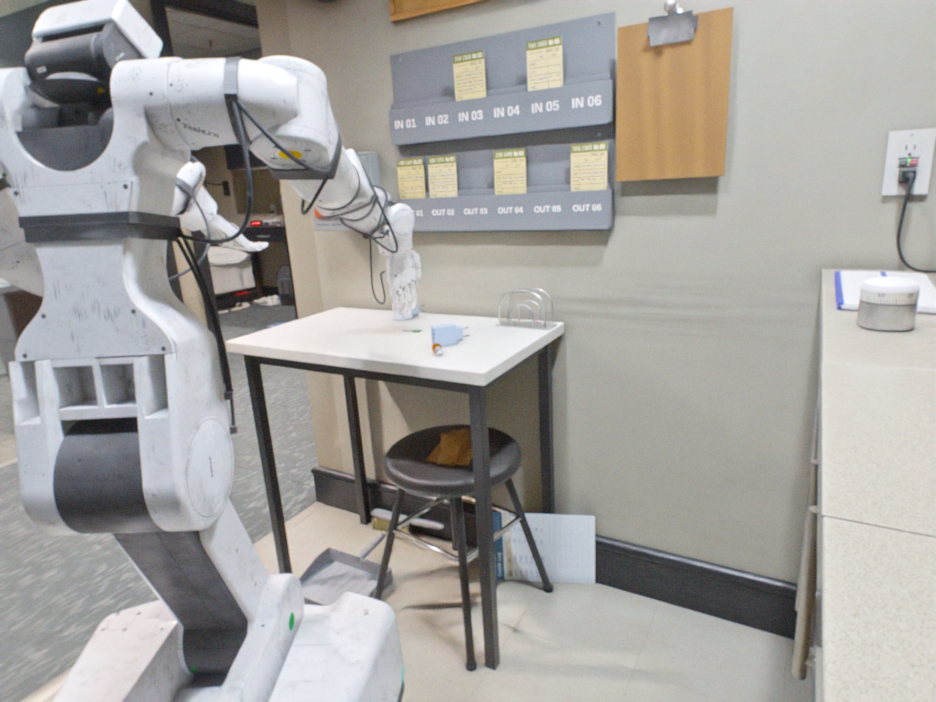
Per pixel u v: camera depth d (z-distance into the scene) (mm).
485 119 1466
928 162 1090
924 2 1041
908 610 288
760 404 1350
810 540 493
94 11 693
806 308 1254
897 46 1074
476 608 1606
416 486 1377
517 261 1559
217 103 666
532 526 1656
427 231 1670
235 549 909
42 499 702
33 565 1918
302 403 3241
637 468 1542
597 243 1441
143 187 693
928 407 517
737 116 1226
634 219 1383
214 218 1263
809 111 1163
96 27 691
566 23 1343
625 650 1435
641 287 1415
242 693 832
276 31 1755
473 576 1737
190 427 725
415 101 1559
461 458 1443
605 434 1562
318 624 1044
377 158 1686
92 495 700
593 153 1366
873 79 1102
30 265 834
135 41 707
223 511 875
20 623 1654
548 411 1559
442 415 1819
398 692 1059
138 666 886
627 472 1559
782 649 1411
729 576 1471
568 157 1419
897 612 287
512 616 1569
